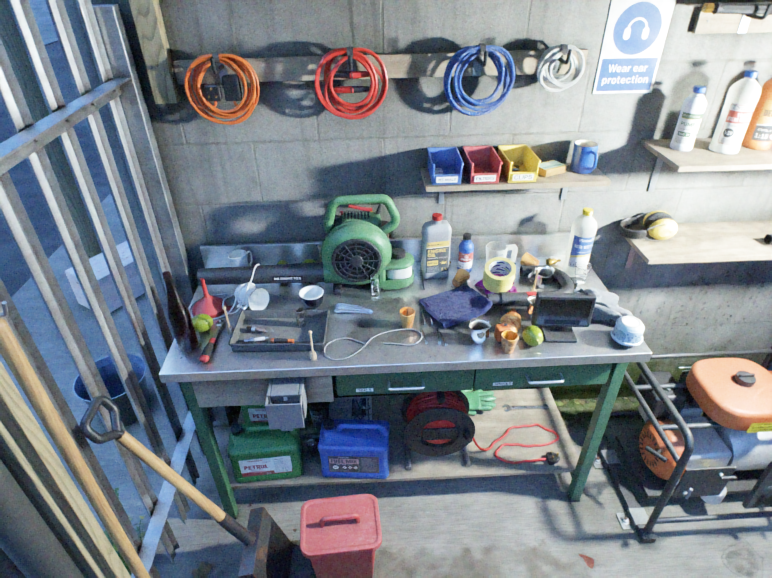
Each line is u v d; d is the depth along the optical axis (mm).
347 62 1582
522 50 1600
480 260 2010
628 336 1540
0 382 790
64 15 1287
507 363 1548
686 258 1771
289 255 1970
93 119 1410
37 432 873
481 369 1627
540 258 2015
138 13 1457
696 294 2195
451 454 2093
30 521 848
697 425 1834
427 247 1824
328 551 1642
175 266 1914
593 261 2074
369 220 1793
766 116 1626
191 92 1573
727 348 2388
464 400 2037
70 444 855
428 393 1989
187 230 1914
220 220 1896
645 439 2063
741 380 1839
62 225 1251
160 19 1490
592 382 1684
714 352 2131
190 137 1716
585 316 1574
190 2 1490
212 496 2130
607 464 2191
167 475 1453
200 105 1658
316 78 1549
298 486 2163
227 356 1572
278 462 1953
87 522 1013
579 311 1565
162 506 1692
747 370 1918
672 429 1832
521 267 1906
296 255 1971
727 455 1928
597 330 1644
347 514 1701
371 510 1762
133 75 1538
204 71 1540
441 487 2147
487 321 1593
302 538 1679
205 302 1732
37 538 865
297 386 1558
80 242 1319
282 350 1584
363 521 1729
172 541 1852
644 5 1544
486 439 2152
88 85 1386
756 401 1794
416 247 1975
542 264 1978
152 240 1767
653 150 1713
